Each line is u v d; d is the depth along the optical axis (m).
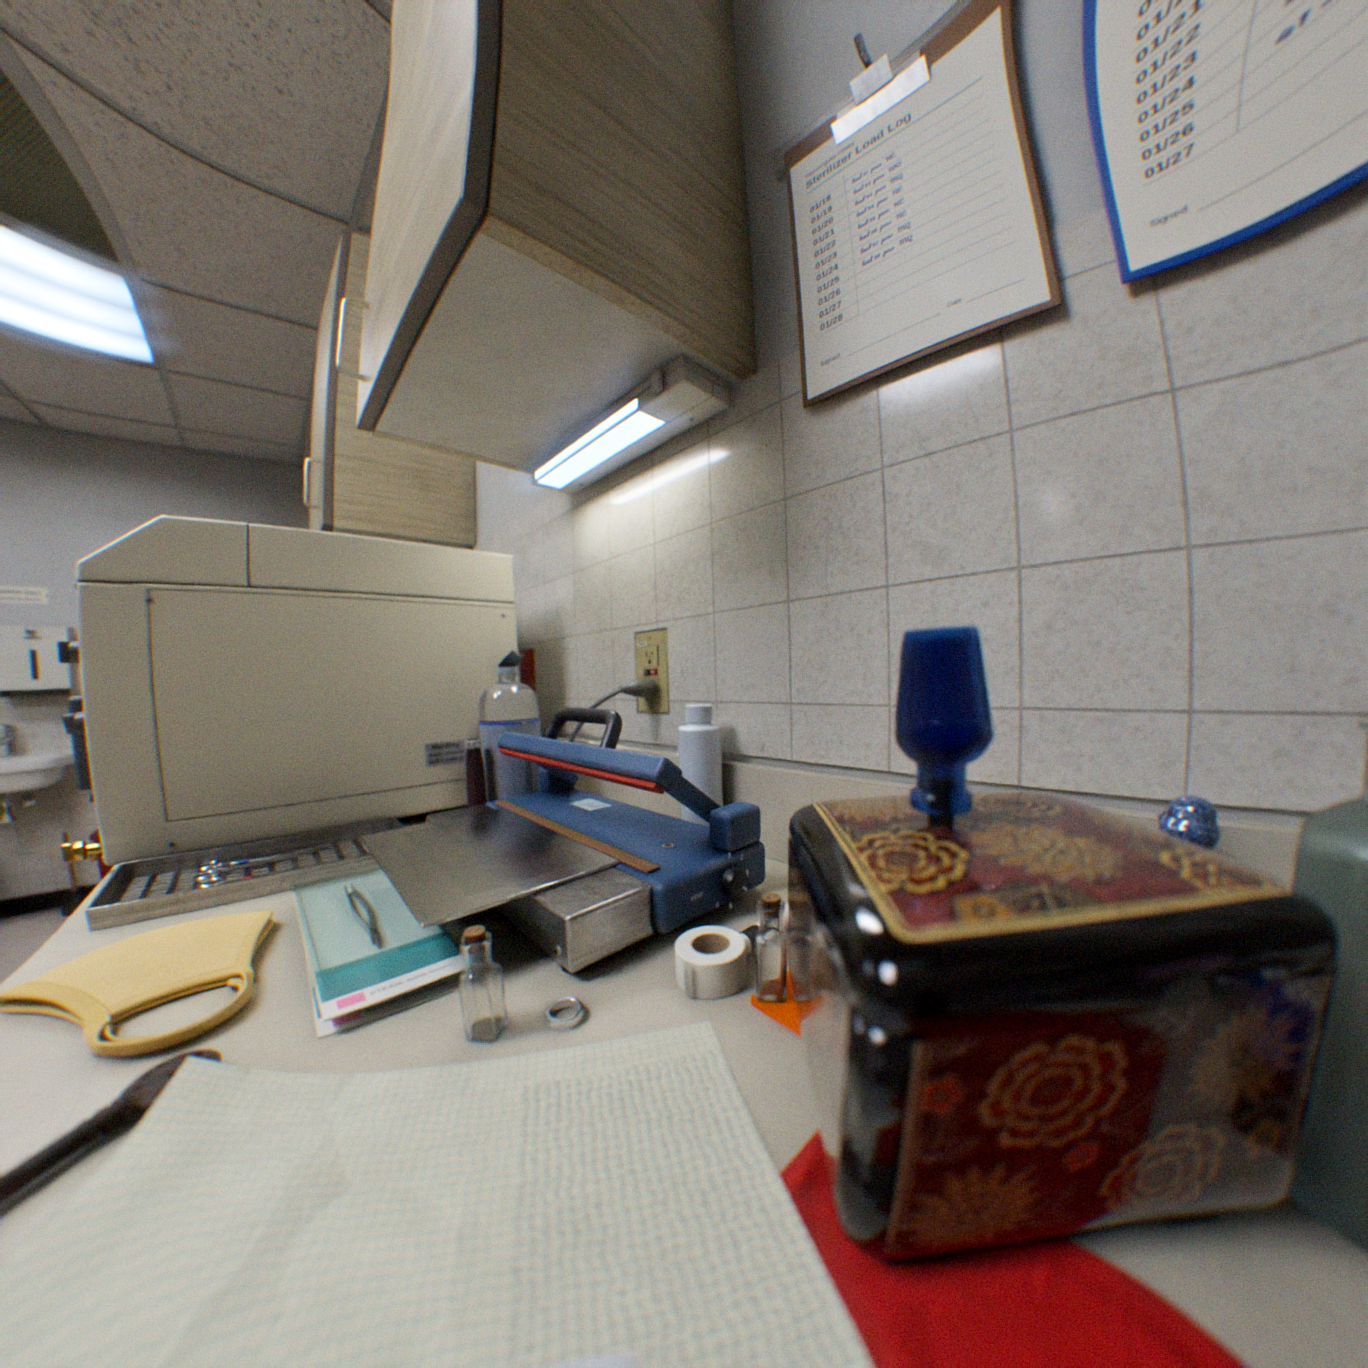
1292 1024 0.103
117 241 1.065
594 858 0.388
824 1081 0.153
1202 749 0.264
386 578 0.619
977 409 0.348
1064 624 0.320
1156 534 0.275
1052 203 0.288
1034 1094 0.108
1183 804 0.226
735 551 0.537
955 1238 0.114
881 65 0.331
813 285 0.426
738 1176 0.165
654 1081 0.217
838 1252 0.132
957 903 0.131
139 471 2.091
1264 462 0.227
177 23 0.722
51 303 1.220
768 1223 0.144
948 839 0.174
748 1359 0.101
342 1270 0.119
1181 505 0.263
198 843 0.472
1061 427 0.308
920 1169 0.112
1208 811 0.216
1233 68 0.207
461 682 0.696
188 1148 0.151
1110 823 0.178
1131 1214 0.111
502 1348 0.103
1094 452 0.295
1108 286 0.271
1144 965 0.106
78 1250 0.121
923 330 0.359
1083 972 0.108
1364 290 0.189
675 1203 0.154
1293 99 0.195
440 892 0.322
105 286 1.187
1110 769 0.304
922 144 0.333
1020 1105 0.109
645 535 0.650
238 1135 0.162
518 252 0.323
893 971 0.115
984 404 0.344
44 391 1.575
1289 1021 0.103
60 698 1.894
